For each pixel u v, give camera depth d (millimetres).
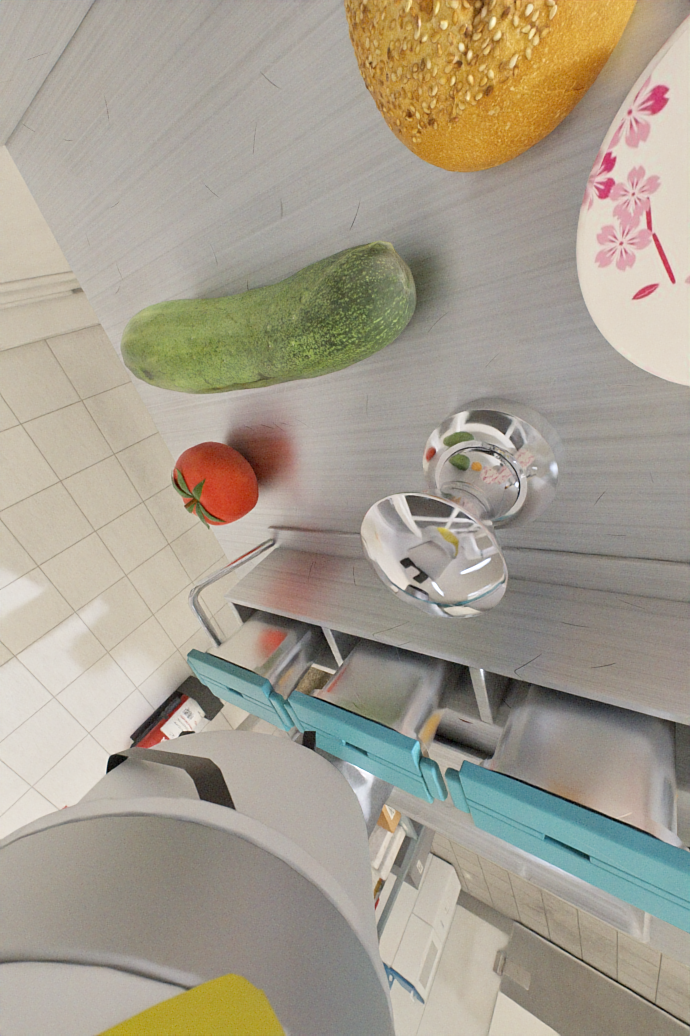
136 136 197
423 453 193
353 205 163
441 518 124
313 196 169
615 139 94
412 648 201
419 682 193
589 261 108
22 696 1341
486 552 124
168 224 215
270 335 168
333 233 173
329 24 137
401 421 205
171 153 192
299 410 237
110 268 256
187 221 208
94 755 1524
